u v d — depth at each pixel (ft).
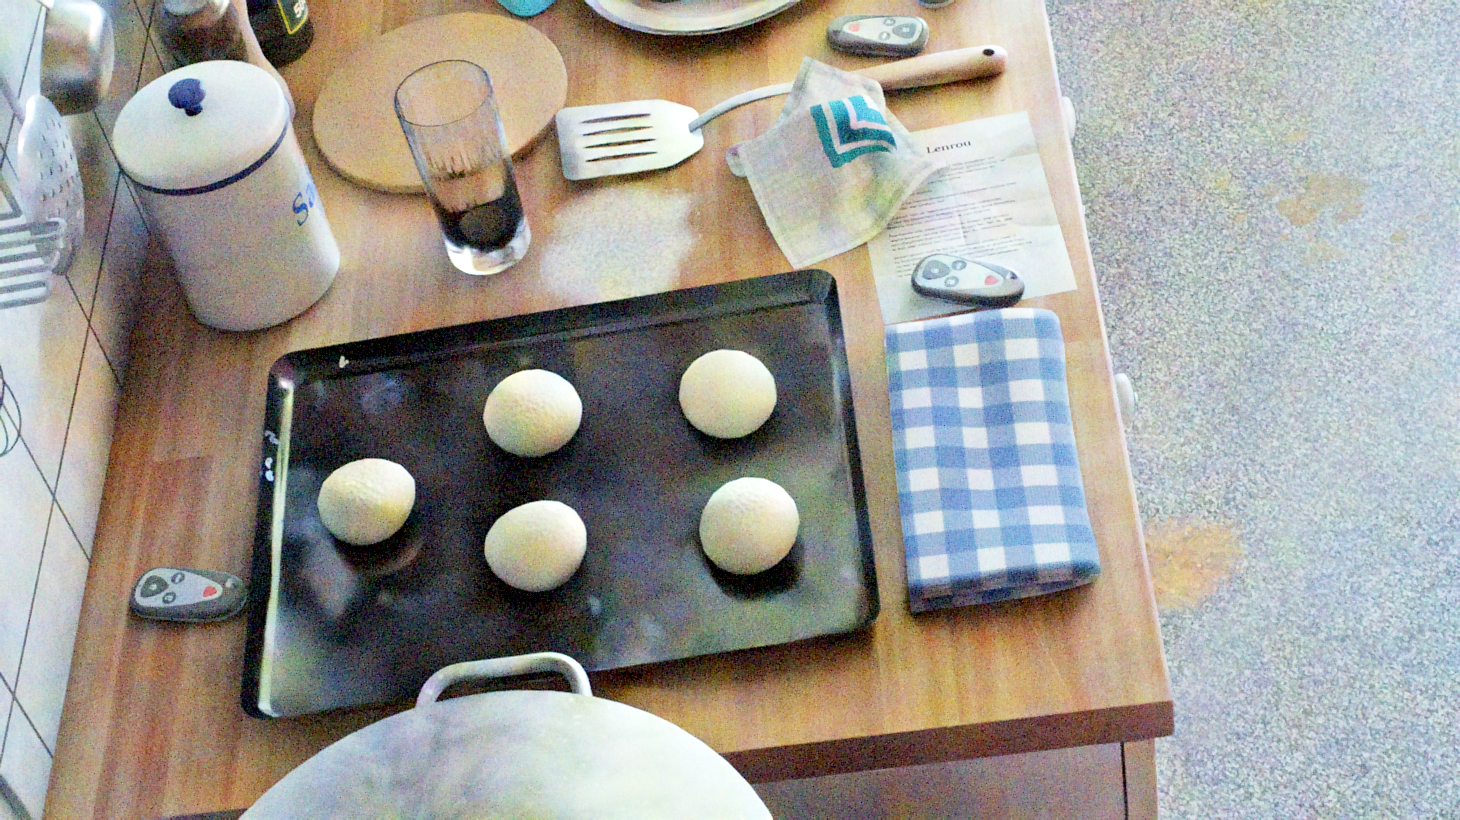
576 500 5.040
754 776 4.636
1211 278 8.964
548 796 3.269
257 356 5.483
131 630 5.006
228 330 5.543
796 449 5.037
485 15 6.120
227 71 5.383
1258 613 7.948
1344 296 8.802
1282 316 8.786
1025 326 5.085
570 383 5.264
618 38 6.029
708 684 4.686
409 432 5.244
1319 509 8.188
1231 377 8.633
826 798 4.697
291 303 5.509
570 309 5.345
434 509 5.086
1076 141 9.561
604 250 5.533
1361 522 8.125
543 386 5.109
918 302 5.268
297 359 5.395
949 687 4.593
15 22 5.116
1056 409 4.951
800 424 5.081
